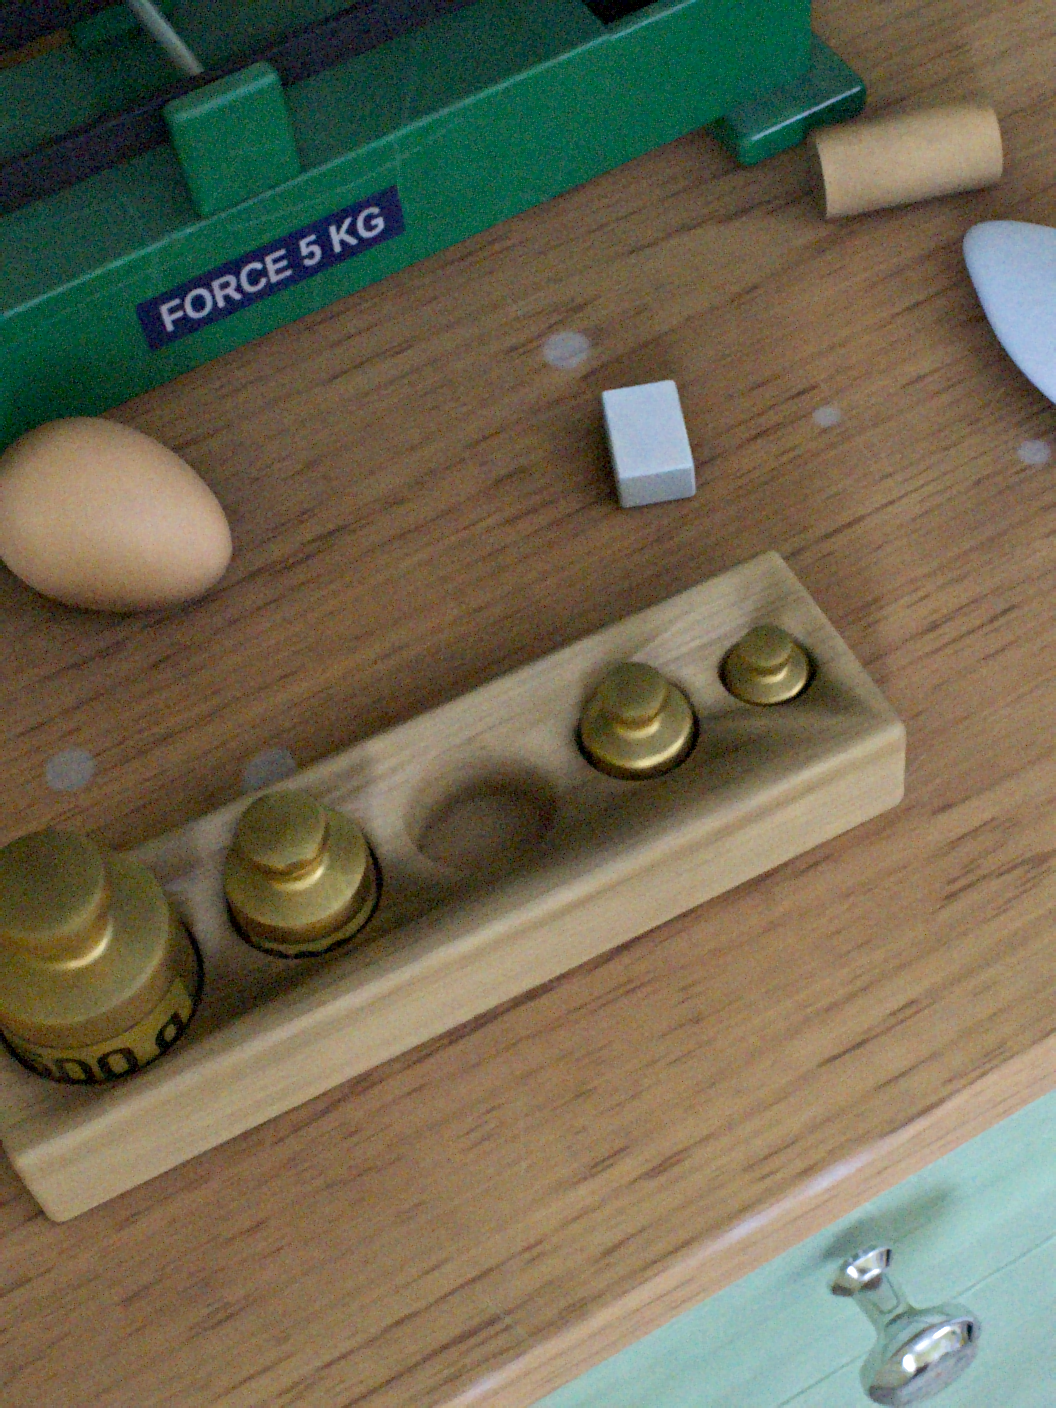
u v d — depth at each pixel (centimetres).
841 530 54.3
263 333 58.0
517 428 57.1
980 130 58.4
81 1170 45.1
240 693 53.4
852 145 58.3
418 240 58.5
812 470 55.4
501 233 61.0
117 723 53.2
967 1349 51.6
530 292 59.7
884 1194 51.2
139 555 52.2
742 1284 50.9
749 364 57.5
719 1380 55.1
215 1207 46.3
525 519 55.4
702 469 55.8
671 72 58.9
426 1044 47.9
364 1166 46.5
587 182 61.7
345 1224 45.8
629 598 53.8
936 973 47.6
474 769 49.3
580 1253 45.0
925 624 52.6
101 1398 44.3
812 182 60.1
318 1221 45.9
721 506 55.1
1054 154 60.6
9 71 58.3
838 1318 55.9
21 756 53.0
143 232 54.6
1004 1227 57.4
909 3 64.5
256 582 55.2
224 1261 45.6
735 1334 54.9
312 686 53.3
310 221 56.2
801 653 48.9
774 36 59.9
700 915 48.9
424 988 46.1
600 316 58.9
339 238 57.1
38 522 51.9
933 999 47.3
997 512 54.2
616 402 55.6
